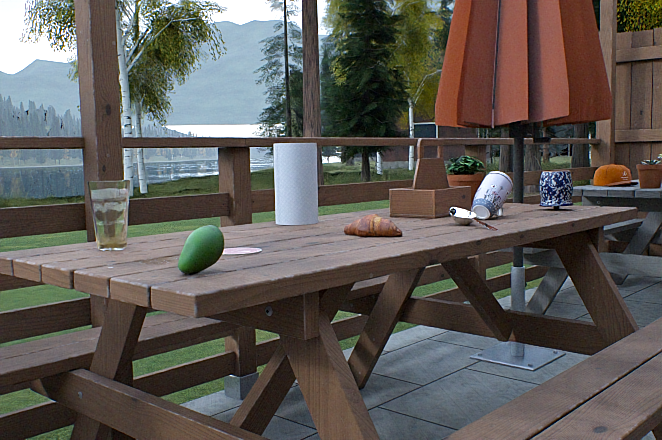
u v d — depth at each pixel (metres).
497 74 2.972
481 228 1.813
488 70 2.975
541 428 1.302
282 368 1.569
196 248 1.185
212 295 1.050
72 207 2.232
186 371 2.589
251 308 1.315
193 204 2.576
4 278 2.086
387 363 3.191
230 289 1.076
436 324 2.597
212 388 2.896
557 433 1.272
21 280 2.123
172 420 1.523
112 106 2.185
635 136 5.206
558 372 3.013
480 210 2.024
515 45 2.887
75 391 1.812
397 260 1.383
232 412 2.620
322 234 1.769
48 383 1.912
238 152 2.687
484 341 3.525
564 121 2.949
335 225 1.981
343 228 1.882
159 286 1.094
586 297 2.165
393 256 1.374
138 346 1.975
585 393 1.476
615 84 5.151
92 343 1.955
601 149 5.177
